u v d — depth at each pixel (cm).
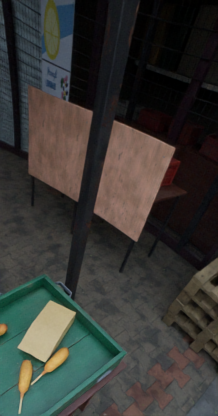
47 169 206.8
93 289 213.6
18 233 240.1
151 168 135.3
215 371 189.8
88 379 74.2
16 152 344.3
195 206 237.1
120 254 241.3
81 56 225.4
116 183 164.2
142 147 129.4
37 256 225.9
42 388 76.7
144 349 191.0
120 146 139.7
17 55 246.4
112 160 152.2
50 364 76.8
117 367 89.7
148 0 240.4
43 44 210.7
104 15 170.4
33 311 89.5
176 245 251.1
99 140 67.2
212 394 179.9
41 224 251.4
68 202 280.6
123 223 185.6
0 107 312.4
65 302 89.8
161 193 160.7
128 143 134.2
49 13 196.7
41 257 225.7
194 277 154.8
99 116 61.2
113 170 157.8
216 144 190.1
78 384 78.6
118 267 231.3
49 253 229.6
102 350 85.2
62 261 226.0
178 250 253.1
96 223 263.7
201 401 176.0
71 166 183.8
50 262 223.6
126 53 51.8
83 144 159.4
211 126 258.4
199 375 186.1
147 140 124.1
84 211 95.1
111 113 60.8
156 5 150.3
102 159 75.1
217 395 180.1
